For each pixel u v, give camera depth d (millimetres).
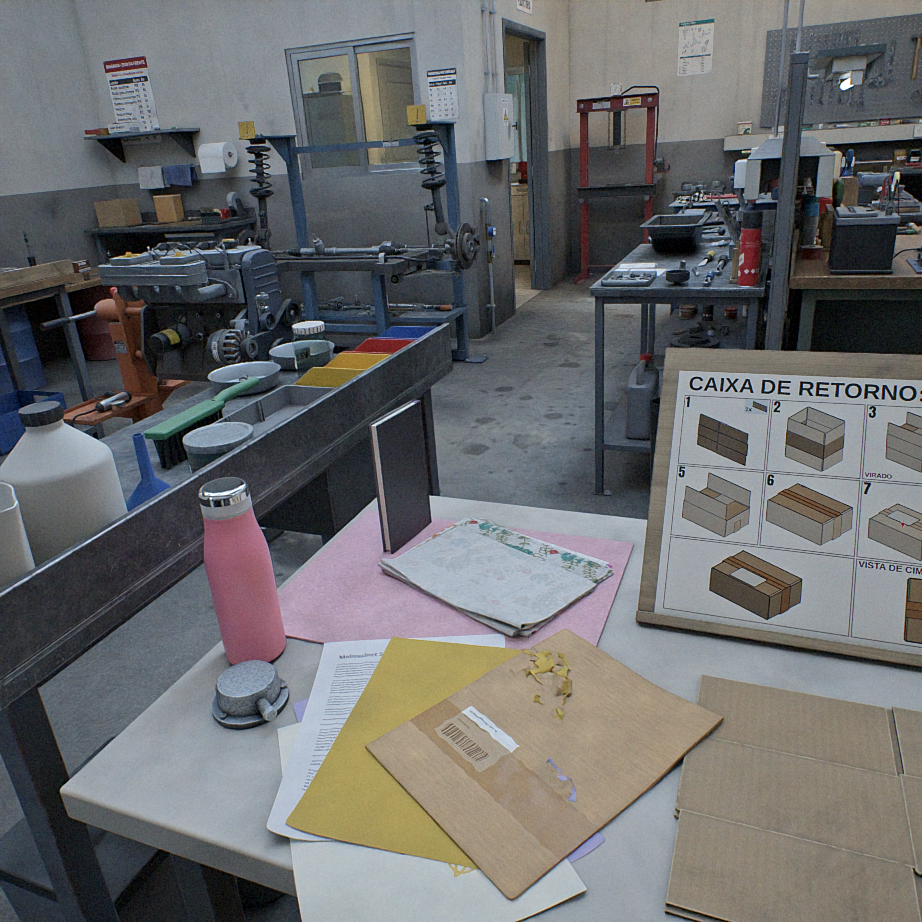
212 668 882
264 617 859
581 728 748
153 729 794
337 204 5483
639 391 2833
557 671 820
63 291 3441
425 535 1140
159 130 5498
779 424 890
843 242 2348
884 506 837
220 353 2483
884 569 827
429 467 1755
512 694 797
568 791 671
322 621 949
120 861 1068
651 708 766
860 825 620
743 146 6616
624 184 6960
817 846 605
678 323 4591
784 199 2318
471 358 4963
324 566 1075
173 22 5416
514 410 3988
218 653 908
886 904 557
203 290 2455
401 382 1476
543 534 1118
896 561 824
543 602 939
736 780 671
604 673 819
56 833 858
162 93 5668
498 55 5332
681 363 943
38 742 825
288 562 2663
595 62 6957
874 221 2293
